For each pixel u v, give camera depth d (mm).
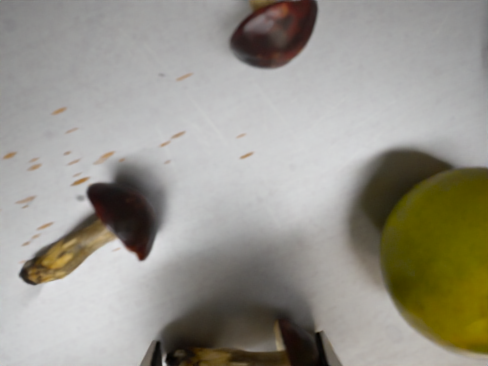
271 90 192
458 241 143
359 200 202
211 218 201
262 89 192
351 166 199
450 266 143
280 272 206
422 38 191
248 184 199
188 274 205
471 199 148
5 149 193
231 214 201
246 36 158
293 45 162
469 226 143
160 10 186
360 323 211
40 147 193
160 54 188
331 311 210
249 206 200
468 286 140
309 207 201
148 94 191
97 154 194
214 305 208
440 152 199
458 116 197
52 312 206
